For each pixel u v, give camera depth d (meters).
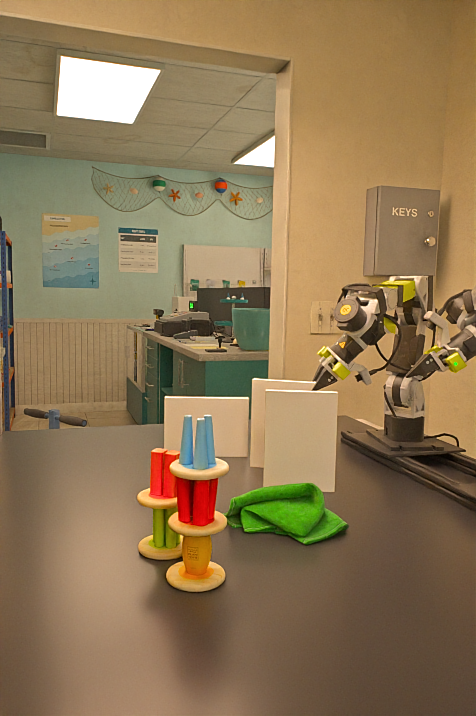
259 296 4.279
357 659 0.635
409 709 0.561
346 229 2.065
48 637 0.665
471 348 1.102
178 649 0.646
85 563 0.845
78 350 6.167
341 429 1.726
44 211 5.922
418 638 0.677
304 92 1.965
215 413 1.398
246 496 0.986
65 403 6.184
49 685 0.585
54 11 1.709
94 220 6.076
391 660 0.635
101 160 5.985
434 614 0.729
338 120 2.013
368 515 1.051
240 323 3.373
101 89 3.802
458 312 1.158
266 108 4.218
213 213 6.452
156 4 1.793
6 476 1.233
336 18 1.972
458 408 2.090
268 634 0.678
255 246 6.639
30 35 1.790
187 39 1.831
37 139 5.184
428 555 0.894
